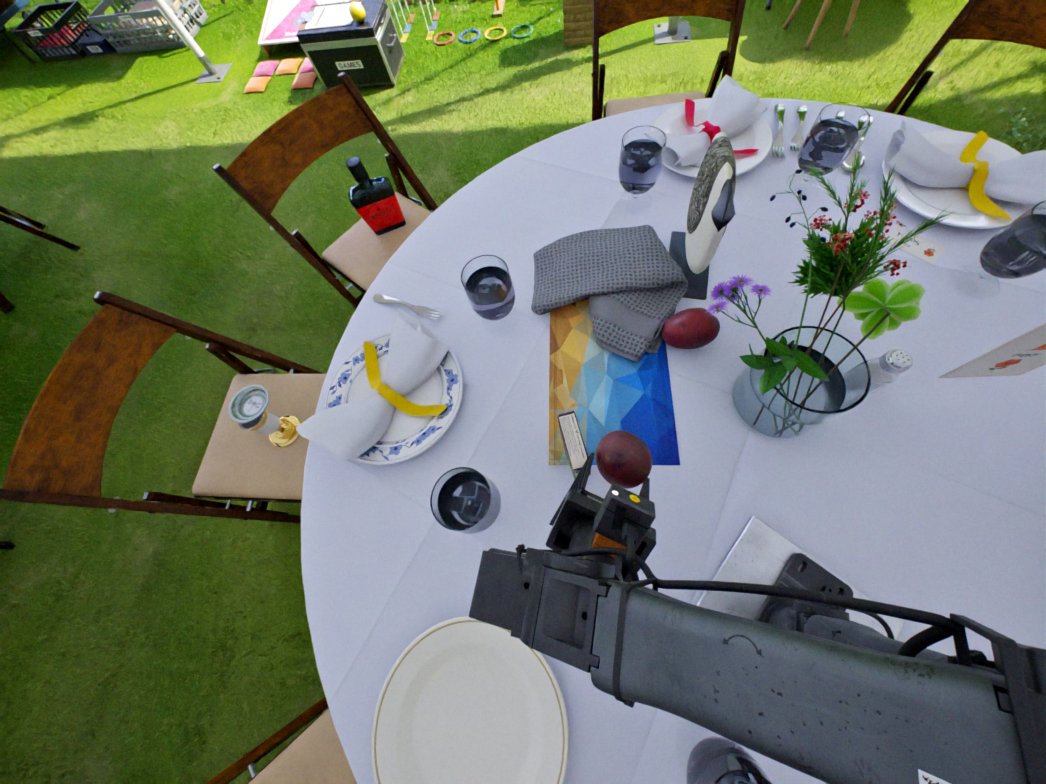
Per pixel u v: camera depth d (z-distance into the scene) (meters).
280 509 1.422
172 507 0.886
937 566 0.515
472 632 0.530
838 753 0.159
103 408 0.855
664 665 0.210
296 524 1.410
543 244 0.803
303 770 0.750
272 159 1.074
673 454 0.608
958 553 0.518
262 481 0.990
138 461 1.585
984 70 1.886
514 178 0.887
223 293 1.891
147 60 2.888
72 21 3.098
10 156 2.592
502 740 0.491
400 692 0.514
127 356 0.897
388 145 1.208
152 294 1.924
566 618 0.255
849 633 0.331
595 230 0.772
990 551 0.515
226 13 3.036
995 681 0.145
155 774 1.165
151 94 2.693
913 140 0.721
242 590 1.328
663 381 0.656
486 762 0.485
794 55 2.086
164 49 2.924
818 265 0.545
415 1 2.772
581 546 0.380
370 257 1.243
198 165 2.314
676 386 0.652
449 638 0.531
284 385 1.094
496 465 0.635
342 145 2.231
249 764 0.797
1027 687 0.143
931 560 0.518
